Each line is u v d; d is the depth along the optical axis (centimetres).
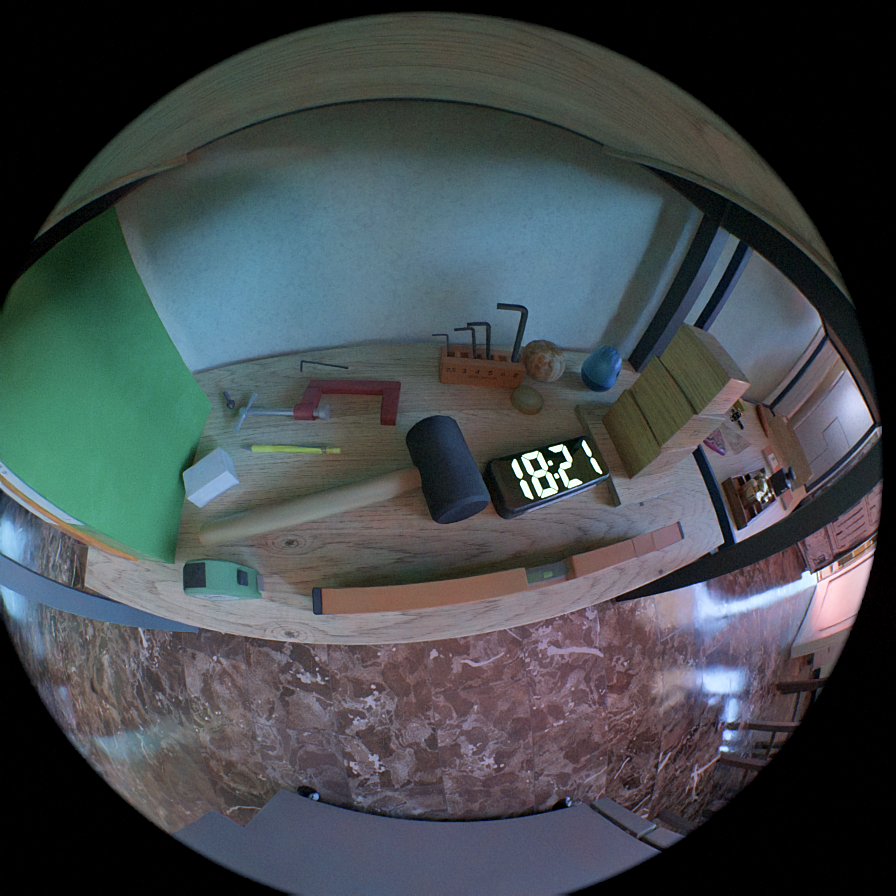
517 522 29.8
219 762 25.5
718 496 34.4
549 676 45.5
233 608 22.7
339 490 27.0
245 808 18.1
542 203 25.4
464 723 40.4
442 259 34.0
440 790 30.7
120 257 10.4
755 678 29.3
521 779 31.6
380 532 28.5
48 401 6.6
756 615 44.0
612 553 22.8
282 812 16.0
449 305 41.4
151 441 22.0
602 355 35.2
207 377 38.9
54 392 7.2
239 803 18.6
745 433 46.3
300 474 31.1
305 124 12.8
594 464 31.1
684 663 42.3
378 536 28.3
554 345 37.6
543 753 35.2
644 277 33.7
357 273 34.5
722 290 24.5
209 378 38.8
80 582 37.2
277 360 40.8
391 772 33.1
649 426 27.4
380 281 36.3
